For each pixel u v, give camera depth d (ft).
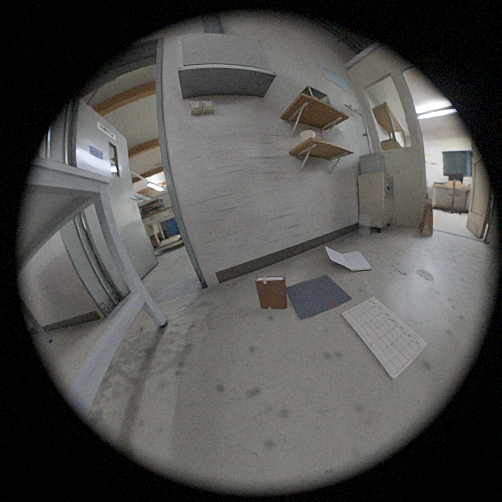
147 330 1.372
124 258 1.054
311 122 1.935
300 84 1.549
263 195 2.285
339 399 0.444
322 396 0.513
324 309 1.318
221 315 1.619
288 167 2.268
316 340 1.000
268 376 0.781
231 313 1.630
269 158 2.083
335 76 1.541
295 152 2.087
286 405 0.522
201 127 1.475
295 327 1.220
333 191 2.879
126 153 2.838
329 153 2.125
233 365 0.923
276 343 1.090
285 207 2.522
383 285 1.279
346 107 2.147
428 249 1.402
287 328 1.235
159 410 0.415
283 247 2.796
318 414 0.398
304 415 0.420
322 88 1.707
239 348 1.103
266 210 2.399
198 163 1.704
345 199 3.141
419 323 0.576
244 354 1.028
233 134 1.710
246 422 0.431
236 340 1.205
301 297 1.622
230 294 2.058
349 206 3.295
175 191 1.718
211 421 0.426
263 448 0.243
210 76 0.810
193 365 0.921
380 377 0.436
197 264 2.189
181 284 2.681
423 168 1.619
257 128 1.794
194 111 1.243
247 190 2.153
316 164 2.463
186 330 1.397
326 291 1.586
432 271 0.946
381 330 0.770
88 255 1.466
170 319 1.616
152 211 12.577
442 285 0.662
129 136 4.380
